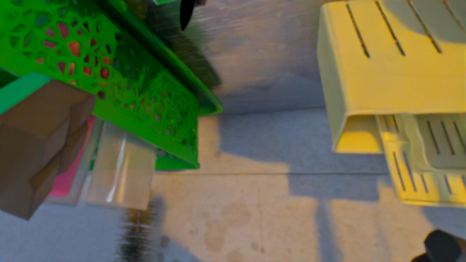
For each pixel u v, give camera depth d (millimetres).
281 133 404
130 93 237
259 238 341
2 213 518
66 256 422
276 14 237
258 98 377
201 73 331
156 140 250
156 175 443
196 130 333
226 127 443
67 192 202
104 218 434
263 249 333
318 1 221
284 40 266
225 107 410
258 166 390
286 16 238
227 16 244
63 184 196
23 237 471
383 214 309
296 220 337
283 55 287
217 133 443
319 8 228
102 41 222
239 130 432
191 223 381
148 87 264
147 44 283
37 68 163
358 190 331
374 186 327
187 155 298
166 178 433
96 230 428
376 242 299
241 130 431
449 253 52
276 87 347
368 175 335
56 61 177
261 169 386
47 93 54
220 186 395
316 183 351
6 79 366
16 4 239
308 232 326
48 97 53
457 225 283
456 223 284
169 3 235
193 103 346
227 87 357
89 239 424
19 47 157
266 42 271
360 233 308
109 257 397
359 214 317
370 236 303
